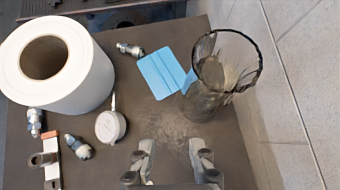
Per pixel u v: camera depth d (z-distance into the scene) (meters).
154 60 0.383
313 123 0.298
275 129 0.412
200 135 0.343
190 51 0.393
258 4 0.405
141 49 0.370
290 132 0.361
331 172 0.277
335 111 0.255
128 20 1.140
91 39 0.286
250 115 0.530
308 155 0.321
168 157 0.333
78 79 0.265
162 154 0.335
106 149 0.339
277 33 0.355
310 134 0.309
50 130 0.351
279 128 0.396
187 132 0.345
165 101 0.363
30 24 0.293
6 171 0.331
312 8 0.268
